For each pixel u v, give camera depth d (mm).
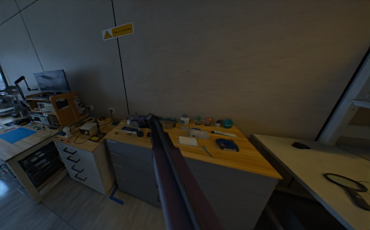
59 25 1247
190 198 221
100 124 1258
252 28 663
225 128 827
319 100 660
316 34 579
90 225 856
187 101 978
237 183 544
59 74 1285
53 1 1163
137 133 815
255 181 504
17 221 920
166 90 1019
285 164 590
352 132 642
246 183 525
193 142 704
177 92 985
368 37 524
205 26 746
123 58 1077
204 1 704
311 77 639
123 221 862
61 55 1412
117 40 1036
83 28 1135
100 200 1019
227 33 715
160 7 808
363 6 501
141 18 885
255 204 546
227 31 711
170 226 201
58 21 1233
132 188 965
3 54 2015
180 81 940
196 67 855
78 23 1138
